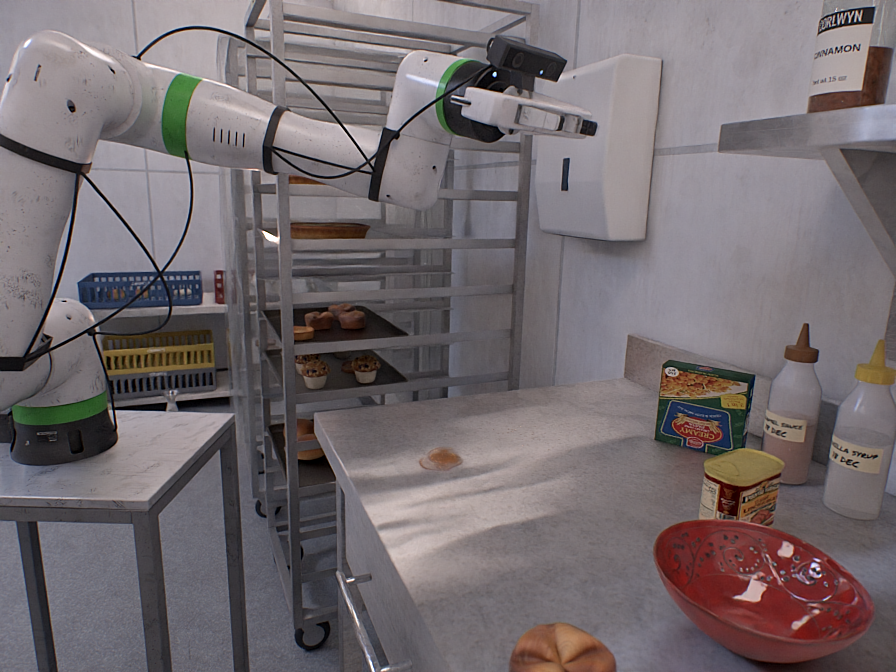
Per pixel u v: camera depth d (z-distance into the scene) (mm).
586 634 479
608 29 1331
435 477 830
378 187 909
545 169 1377
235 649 1285
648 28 1216
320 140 891
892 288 817
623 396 1194
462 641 526
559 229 1377
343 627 1102
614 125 1169
